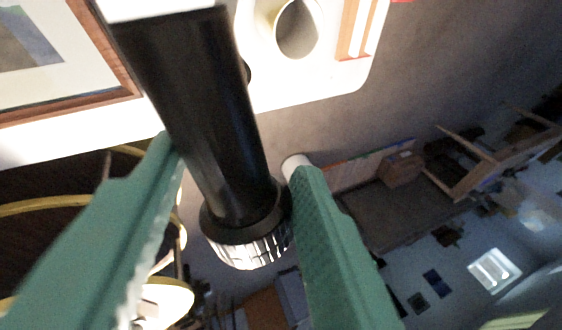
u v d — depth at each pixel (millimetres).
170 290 546
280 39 366
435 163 3047
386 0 368
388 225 2356
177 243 760
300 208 97
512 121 3655
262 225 91
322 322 66
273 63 403
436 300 4754
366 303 57
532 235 5454
